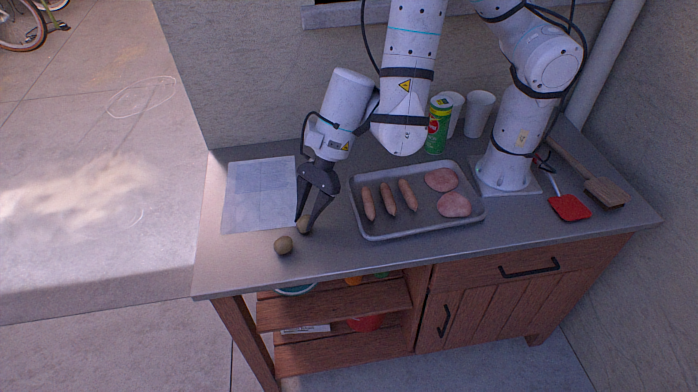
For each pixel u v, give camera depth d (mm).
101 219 2257
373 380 1606
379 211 1070
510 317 1361
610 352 1447
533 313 1370
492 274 1109
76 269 2022
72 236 2175
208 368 1657
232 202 1111
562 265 1141
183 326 1791
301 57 1113
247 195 1129
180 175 2500
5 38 4032
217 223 1059
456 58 1198
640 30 1134
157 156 2637
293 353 1507
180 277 1973
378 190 1125
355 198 1101
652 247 1199
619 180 1132
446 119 1134
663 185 1131
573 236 1002
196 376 1635
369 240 986
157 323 1804
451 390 1571
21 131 2881
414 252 976
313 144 870
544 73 833
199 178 2476
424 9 681
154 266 2023
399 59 725
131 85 3295
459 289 1142
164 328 1786
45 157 2663
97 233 2186
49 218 2273
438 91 1274
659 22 1072
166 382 1621
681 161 1066
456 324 1326
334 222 1051
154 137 2785
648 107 1144
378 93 883
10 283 1973
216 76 1111
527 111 926
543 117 939
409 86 741
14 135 2849
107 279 1975
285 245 953
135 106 3070
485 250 979
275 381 1474
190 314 1831
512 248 994
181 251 2085
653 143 1145
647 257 1223
